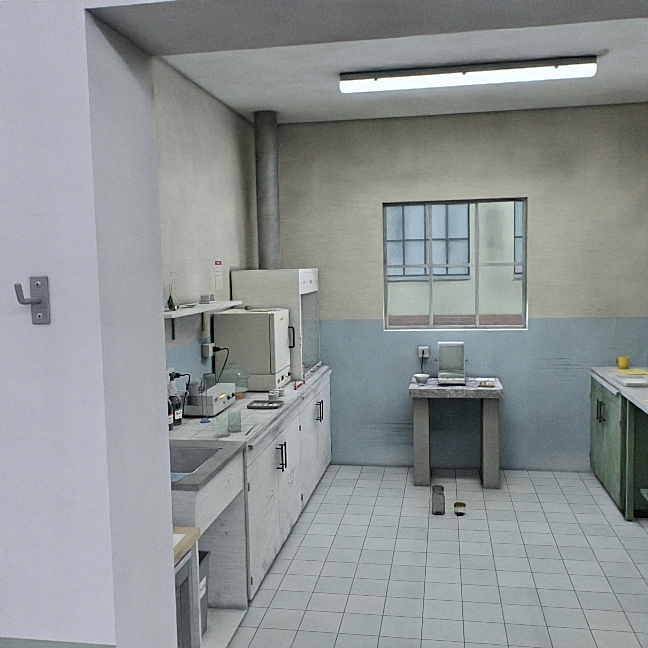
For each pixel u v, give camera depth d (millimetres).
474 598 3711
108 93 901
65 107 858
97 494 896
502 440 5948
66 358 887
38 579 921
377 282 6012
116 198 920
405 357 6027
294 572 4070
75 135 859
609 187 5626
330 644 3295
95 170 865
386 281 6083
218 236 5091
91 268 870
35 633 929
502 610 3579
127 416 947
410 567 4102
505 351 5879
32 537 918
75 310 879
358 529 4702
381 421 6113
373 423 6126
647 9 891
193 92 4608
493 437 5443
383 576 3992
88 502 899
